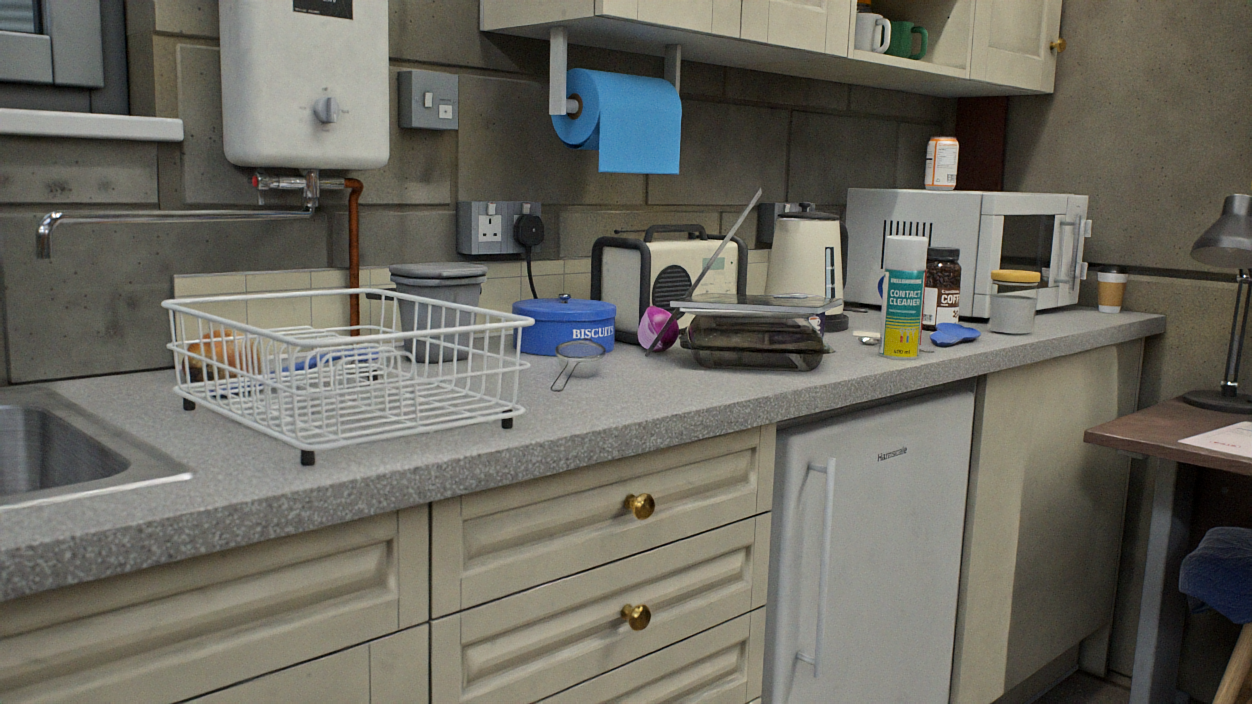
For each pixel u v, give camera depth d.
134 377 1.362
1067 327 2.121
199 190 1.419
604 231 1.955
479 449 1.059
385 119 1.491
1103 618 2.485
